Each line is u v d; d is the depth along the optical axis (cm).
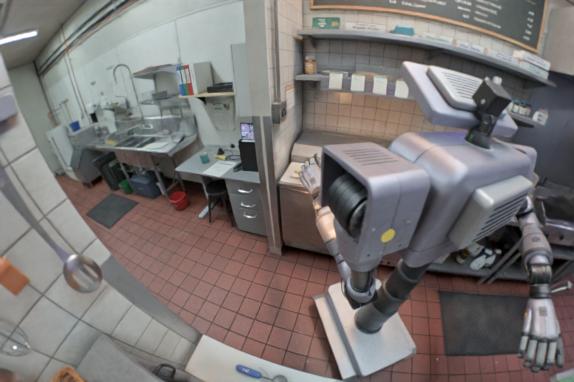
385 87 115.0
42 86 264.9
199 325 134.9
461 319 123.2
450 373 92.2
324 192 50.7
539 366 25.4
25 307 15.5
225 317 142.2
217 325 136.3
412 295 150.2
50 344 18.3
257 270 179.5
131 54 178.0
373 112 157.0
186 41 157.8
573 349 59.0
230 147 215.4
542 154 112.2
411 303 144.4
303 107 173.3
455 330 117.1
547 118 94.7
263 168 134.1
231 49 97.2
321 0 112.2
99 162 247.0
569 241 83.7
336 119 171.2
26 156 16.7
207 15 138.0
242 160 173.7
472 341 105.9
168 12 140.2
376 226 31.8
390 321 111.9
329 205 45.0
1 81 10.0
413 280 68.9
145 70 157.6
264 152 126.2
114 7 134.3
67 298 24.0
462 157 32.7
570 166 100.5
